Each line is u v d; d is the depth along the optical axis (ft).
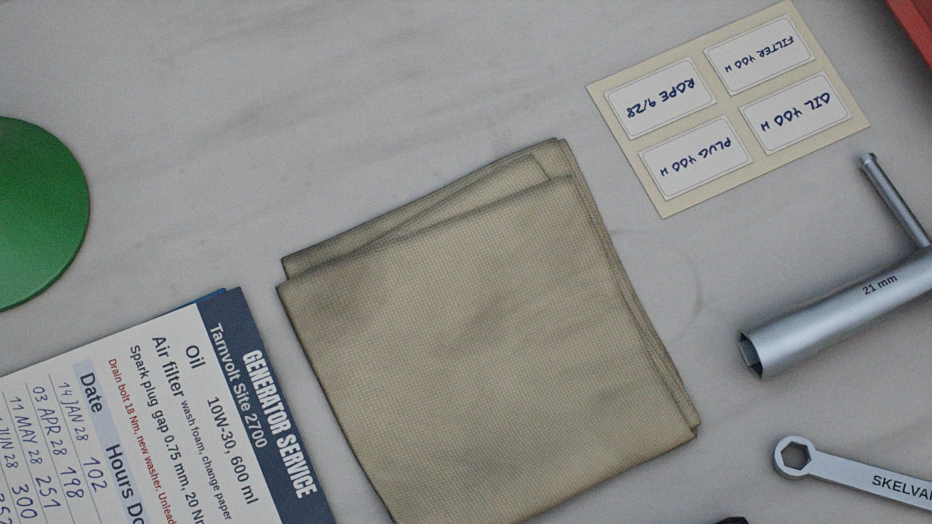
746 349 3.084
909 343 3.100
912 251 3.165
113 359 3.102
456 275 3.140
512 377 3.071
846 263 3.159
